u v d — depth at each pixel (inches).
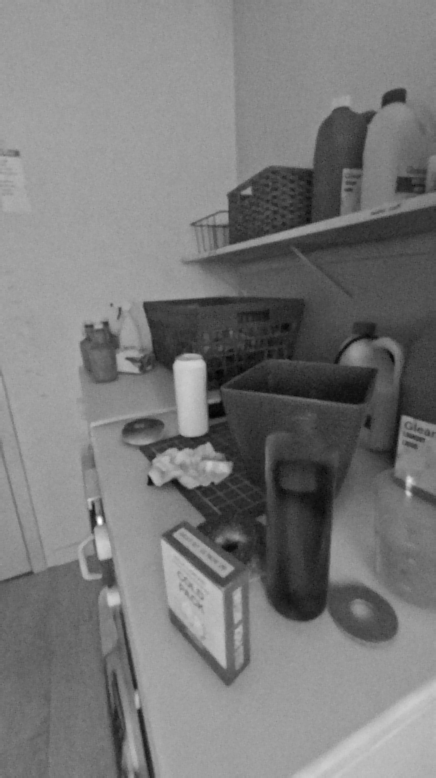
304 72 41.85
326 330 45.37
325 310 44.96
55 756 38.43
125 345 54.89
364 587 13.83
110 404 36.78
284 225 36.57
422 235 30.79
